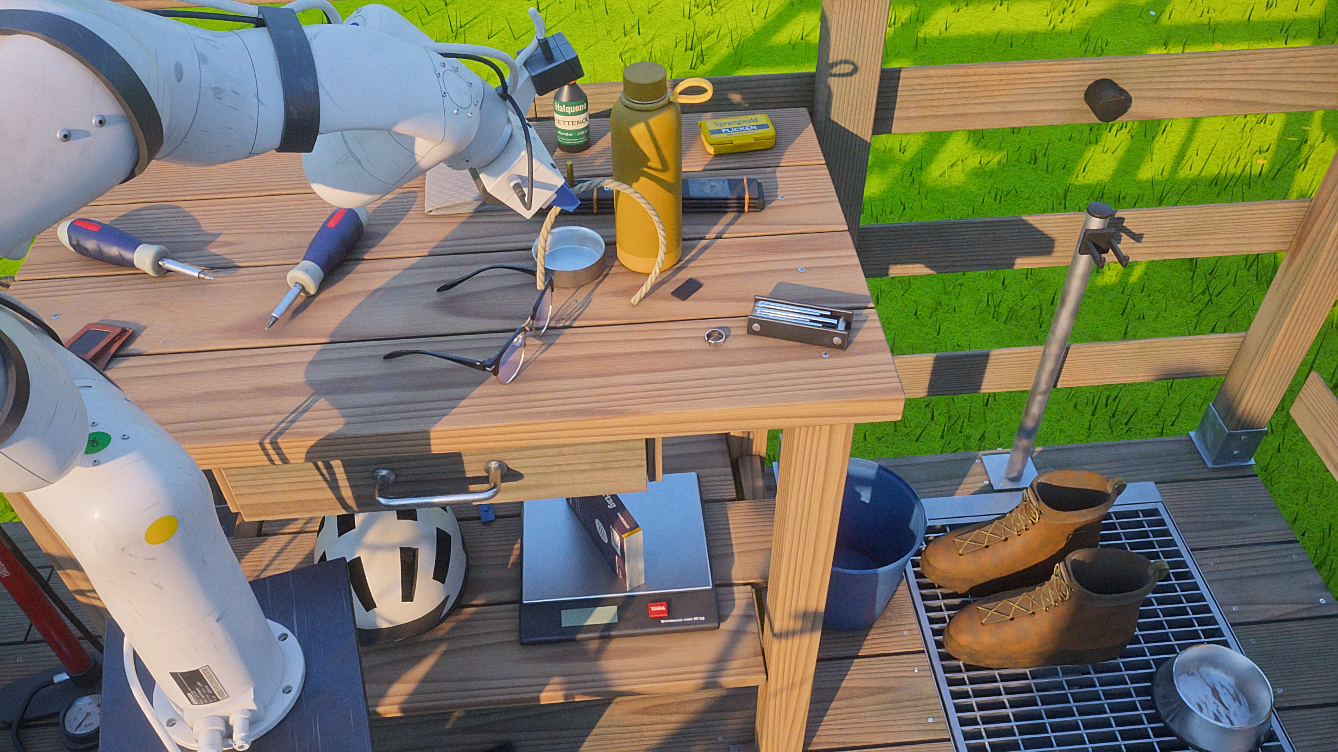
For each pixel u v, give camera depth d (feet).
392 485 3.535
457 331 3.546
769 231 3.920
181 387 3.364
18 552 4.542
